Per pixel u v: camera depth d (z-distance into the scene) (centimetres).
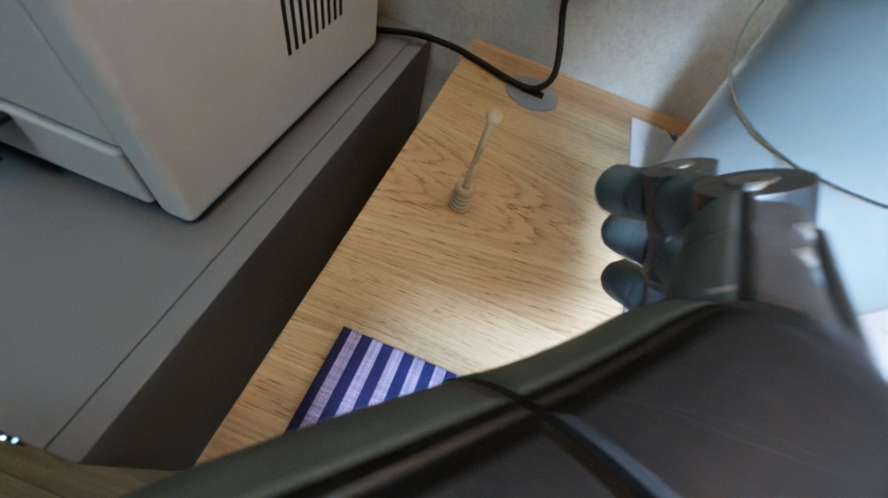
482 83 48.0
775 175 5.8
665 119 53.1
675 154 33.6
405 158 37.5
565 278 33.5
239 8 25.5
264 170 35.3
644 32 48.4
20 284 25.5
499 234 34.6
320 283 28.1
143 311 26.3
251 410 22.7
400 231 32.4
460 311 29.4
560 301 32.0
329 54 39.4
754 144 25.3
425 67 59.7
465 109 44.1
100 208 29.8
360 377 24.9
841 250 23.6
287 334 25.6
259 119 32.4
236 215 32.0
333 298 27.7
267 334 40.7
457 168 38.3
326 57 39.0
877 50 19.0
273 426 22.5
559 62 46.0
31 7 16.7
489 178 38.5
